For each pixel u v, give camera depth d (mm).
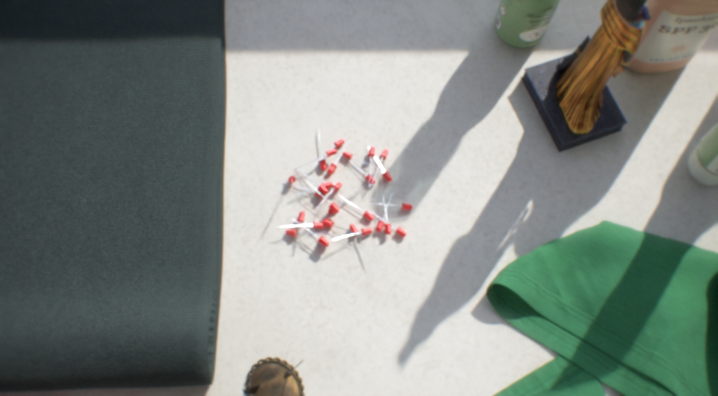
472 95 823
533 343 744
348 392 720
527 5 781
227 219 765
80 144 774
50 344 697
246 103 805
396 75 825
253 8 840
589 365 737
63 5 818
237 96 807
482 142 806
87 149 773
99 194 759
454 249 769
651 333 737
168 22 819
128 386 703
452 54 837
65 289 727
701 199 801
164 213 754
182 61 805
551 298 754
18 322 706
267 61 821
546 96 808
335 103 811
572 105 795
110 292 727
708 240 787
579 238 763
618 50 713
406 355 734
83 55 804
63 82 793
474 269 764
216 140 781
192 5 827
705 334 748
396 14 848
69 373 696
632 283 752
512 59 839
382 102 814
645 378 727
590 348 743
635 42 692
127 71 801
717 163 765
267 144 792
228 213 767
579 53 787
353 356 731
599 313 748
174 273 736
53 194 756
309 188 780
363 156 794
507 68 835
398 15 848
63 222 748
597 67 743
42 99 786
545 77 815
